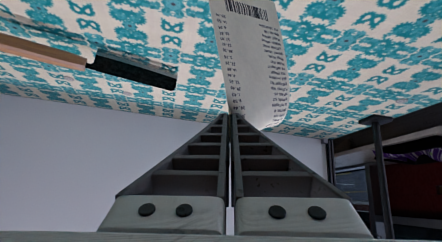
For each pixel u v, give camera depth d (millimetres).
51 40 477
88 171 768
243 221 61
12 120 771
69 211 726
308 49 434
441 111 1280
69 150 776
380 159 666
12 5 393
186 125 873
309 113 717
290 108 694
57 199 730
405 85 521
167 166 92
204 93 649
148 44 462
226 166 93
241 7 175
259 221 60
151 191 84
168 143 842
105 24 418
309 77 524
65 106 814
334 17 358
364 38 394
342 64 468
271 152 104
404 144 1245
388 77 497
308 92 591
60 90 717
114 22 411
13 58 559
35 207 713
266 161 92
